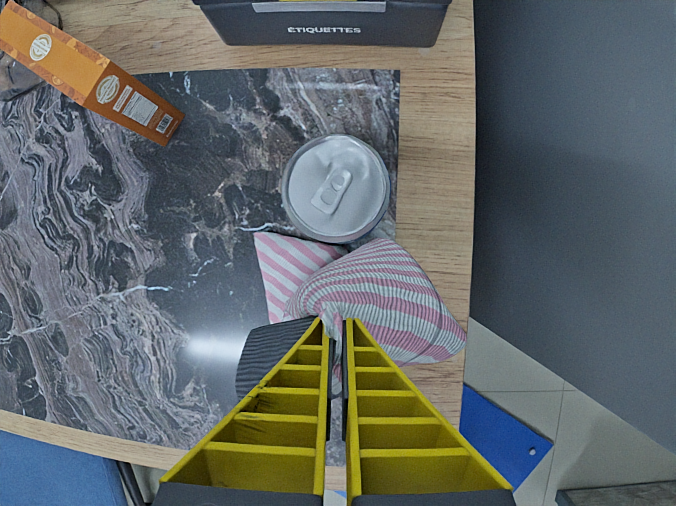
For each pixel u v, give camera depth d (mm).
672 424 188
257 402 93
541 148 404
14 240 384
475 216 663
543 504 1072
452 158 362
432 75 362
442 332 157
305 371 101
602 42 274
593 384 282
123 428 379
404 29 320
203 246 372
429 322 154
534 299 411
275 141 368
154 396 376
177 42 375
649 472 1051
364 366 112
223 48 372
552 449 1070
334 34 335
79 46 246
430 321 154
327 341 114
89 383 380
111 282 378
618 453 1058
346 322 124
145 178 375
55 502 678
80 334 380
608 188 278
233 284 371
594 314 291
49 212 381
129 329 377
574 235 331
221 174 371
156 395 376
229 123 370
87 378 380
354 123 364
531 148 431
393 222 363
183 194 373
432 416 87
